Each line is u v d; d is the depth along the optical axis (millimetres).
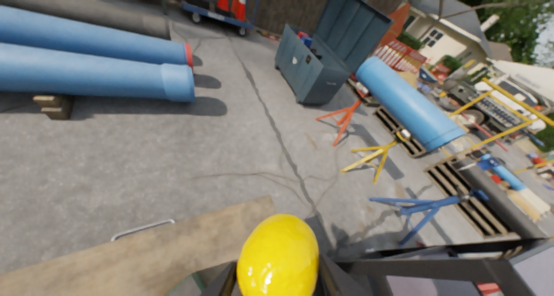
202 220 363
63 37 1173
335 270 87
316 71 2043
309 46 2628
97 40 1260
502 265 391
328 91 2380
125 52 1365
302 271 86
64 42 1187
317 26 2676
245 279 87
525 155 7892
